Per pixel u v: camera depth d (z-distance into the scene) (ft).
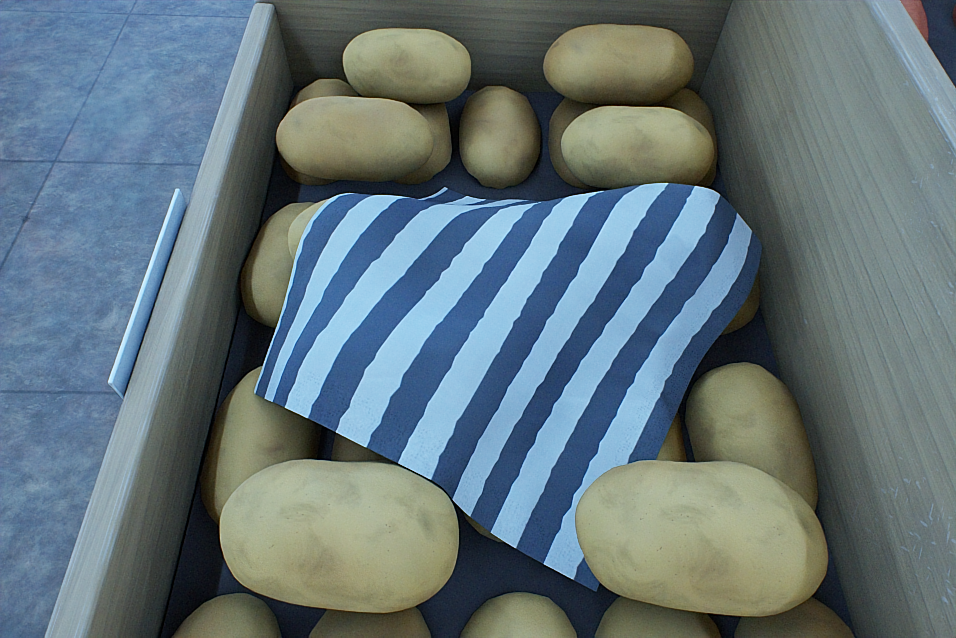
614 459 1.242
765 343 1.518
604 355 1.348
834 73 1.290
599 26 1.690
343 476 1.025
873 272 1.158
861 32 1.204
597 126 1.521
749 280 1.372
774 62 1.541
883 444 1.124
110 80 5.679
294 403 1.130
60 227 4.753
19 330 4.264
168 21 6.181
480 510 1.152
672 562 0.975
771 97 1.553
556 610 1.128
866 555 1.166
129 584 1.048
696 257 1.323
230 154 1.476
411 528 0.982
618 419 1.292
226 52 5.949
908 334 1.065
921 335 1.035
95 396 4.023
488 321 1.232
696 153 1.504
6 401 3.985
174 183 5.031
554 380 1.281
